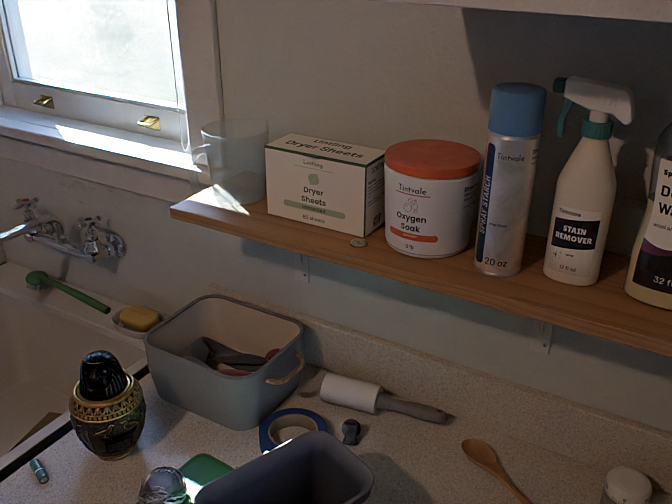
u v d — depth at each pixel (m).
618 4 0.534
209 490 0.840
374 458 1.082
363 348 1.216
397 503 1.000
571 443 1.070
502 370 1.106
